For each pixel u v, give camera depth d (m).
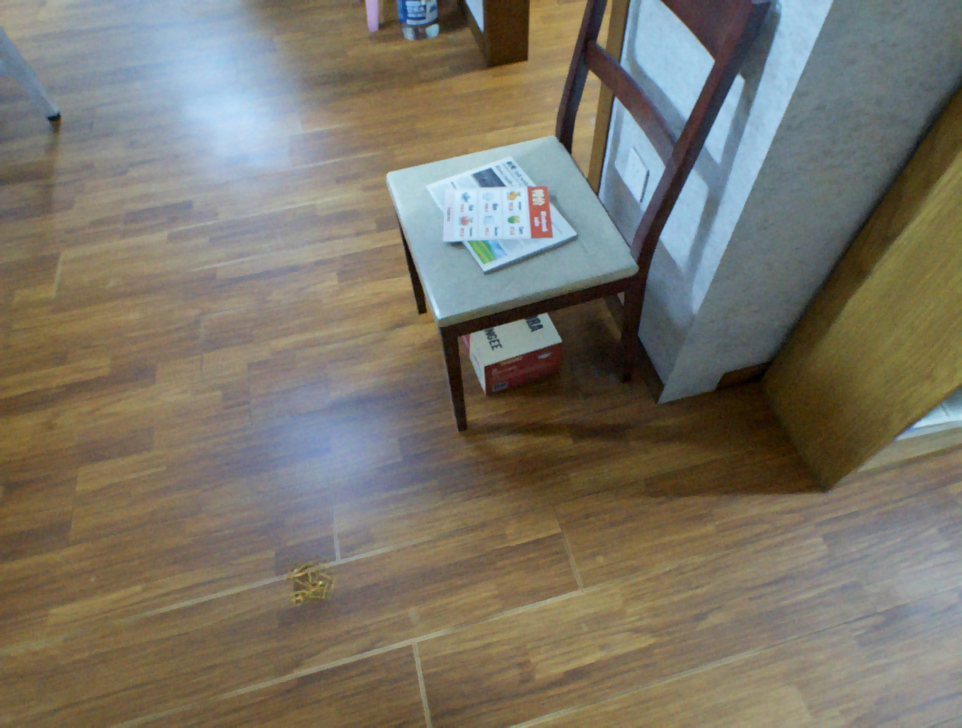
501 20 2.127
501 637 1.147
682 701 1.079
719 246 0.996
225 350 1.548
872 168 0.910
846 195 0.949
